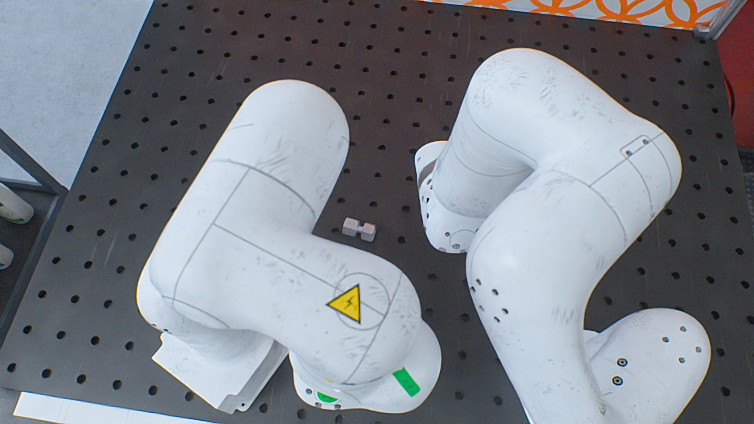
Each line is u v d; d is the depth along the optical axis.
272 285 0.283
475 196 0.470
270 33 0.961
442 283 0.755
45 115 1.846
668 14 0.942
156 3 0.994
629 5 0.938
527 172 0.432
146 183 0.825
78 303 0.742
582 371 0.339
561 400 0.356
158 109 0.887
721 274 0.760
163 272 0.287
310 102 0.333
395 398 0.408
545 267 0.310
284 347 0.710
